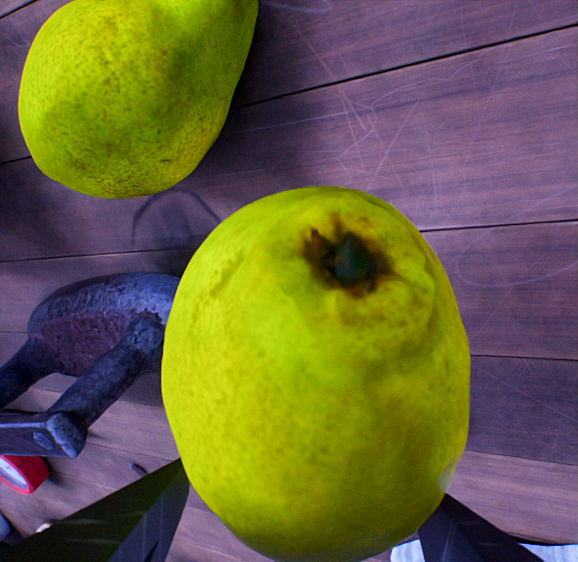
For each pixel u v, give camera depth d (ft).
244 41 0.509
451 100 0.521
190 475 0.272
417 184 0.586
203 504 1.292
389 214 0.250
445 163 0.559
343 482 0.219
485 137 0.526
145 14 0.447
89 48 0.438
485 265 0.604
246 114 0.631
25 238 0.983
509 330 0.639
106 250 0.897
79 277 0.977
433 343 0.225
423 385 0.219
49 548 0.233
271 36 0.564
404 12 0.496
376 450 0.216
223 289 0.250
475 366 0.692
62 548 0.234
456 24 0.483
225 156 0.679
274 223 0.246
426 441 0.228
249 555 1.341
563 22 0.447
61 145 0.472
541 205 0.540
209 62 0.484
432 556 0.325
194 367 0.250
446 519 0.310
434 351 0.226
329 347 0.205
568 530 0.787
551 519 0.789
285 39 0.559
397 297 0.219
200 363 0.246
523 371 0.663
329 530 0.233
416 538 0.973
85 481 1.559
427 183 0.580
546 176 0.522
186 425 0.258
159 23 0.449
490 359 0.675
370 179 0.607
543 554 0.803
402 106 0.545
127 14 0.444
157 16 0.450
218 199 0.724
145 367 0.791
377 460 0.218
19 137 0.832
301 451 0.215
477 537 0.283
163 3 0.456
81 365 0.991
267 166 0.659
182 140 0.496
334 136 0.597
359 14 0.514
